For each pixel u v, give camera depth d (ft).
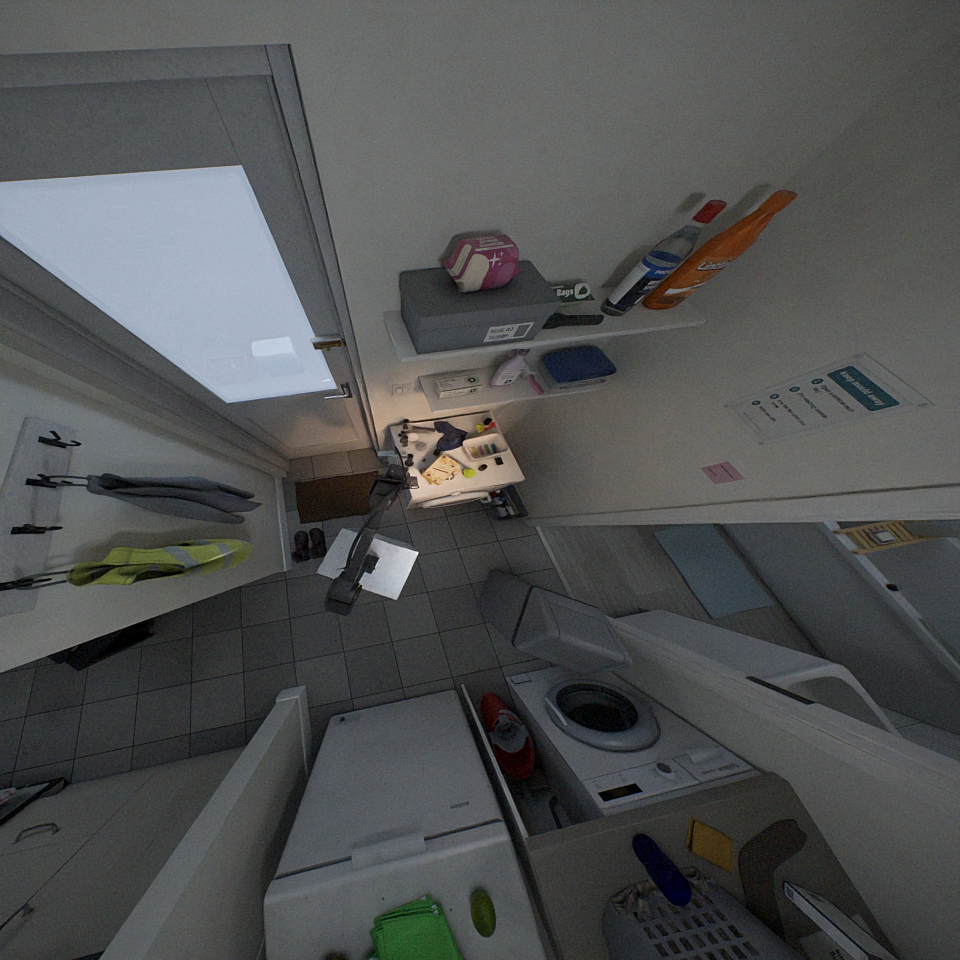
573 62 1.164
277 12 0.945
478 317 1.810
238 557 3.893
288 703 4.892
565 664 3.738
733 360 2.308
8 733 5.050
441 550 6.425
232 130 1.515
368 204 1.541
